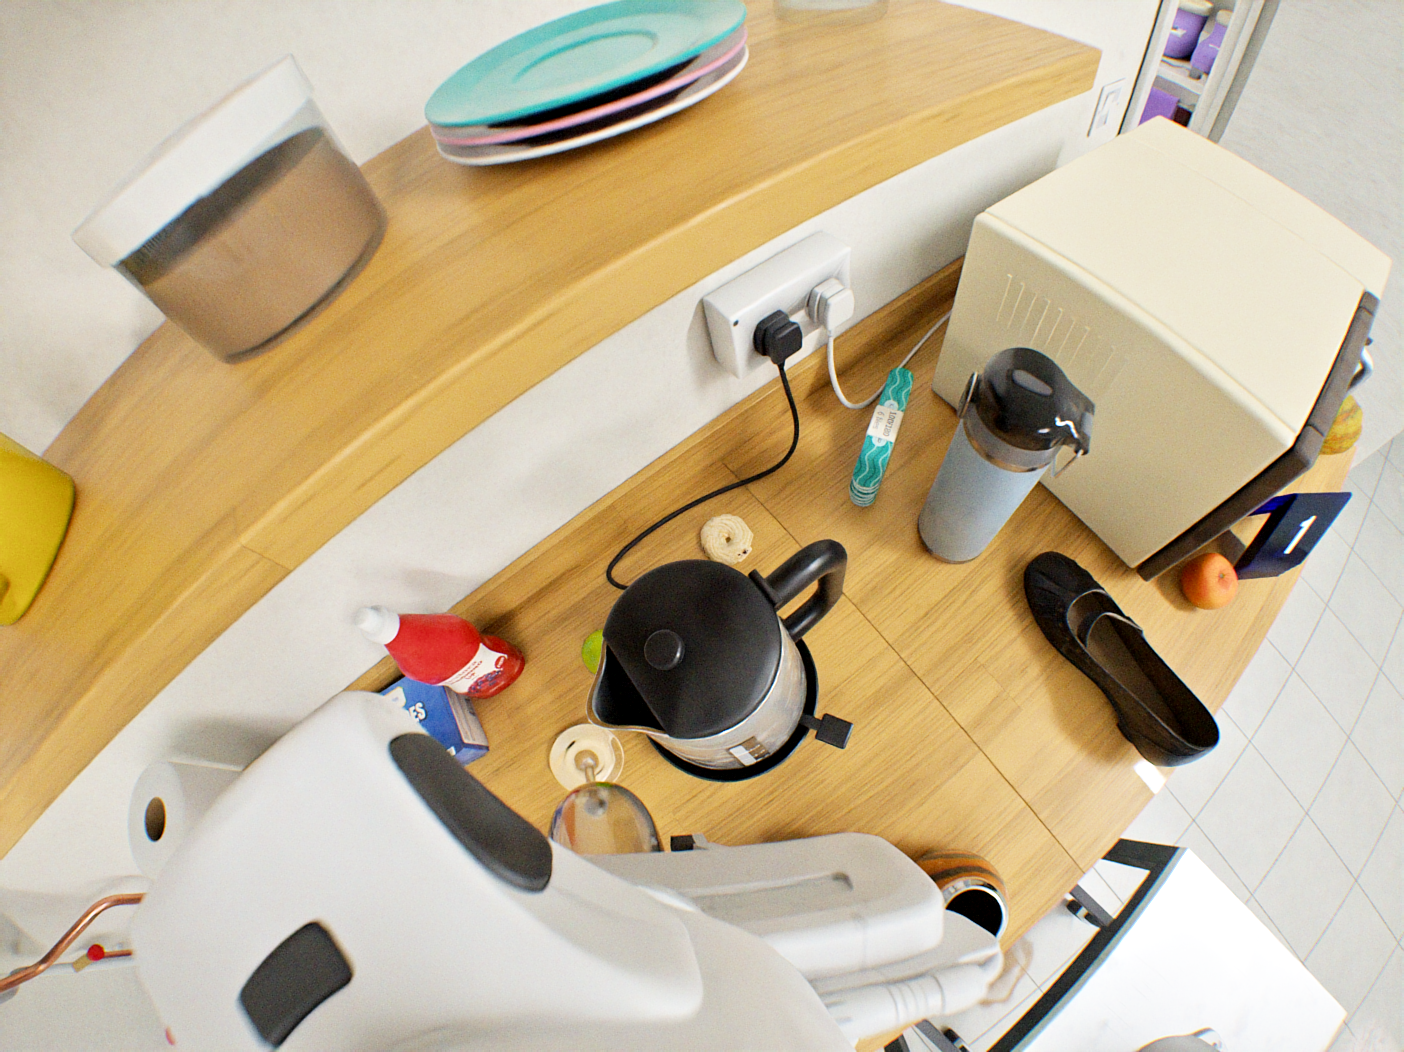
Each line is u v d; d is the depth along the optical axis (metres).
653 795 0.490
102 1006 0.555
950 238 0.603
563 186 0.156
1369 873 0.717
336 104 0.197
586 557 0.620
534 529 0.554
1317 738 0.932
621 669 0.395
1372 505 1.124
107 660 0.111
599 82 0.145
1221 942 0.360
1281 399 0.267
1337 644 1.010
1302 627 1.068
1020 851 0.399
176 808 0.328
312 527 0.130
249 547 0.120
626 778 0.502
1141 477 0.400
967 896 0.388
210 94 0.157
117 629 0.115
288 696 0.489
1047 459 0.339
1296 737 0.956
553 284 0.131
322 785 0.059
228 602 0.126
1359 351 0.264
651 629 0.333
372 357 0.136
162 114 0.148
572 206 0.149
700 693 0.310
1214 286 0.319
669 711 0.311
